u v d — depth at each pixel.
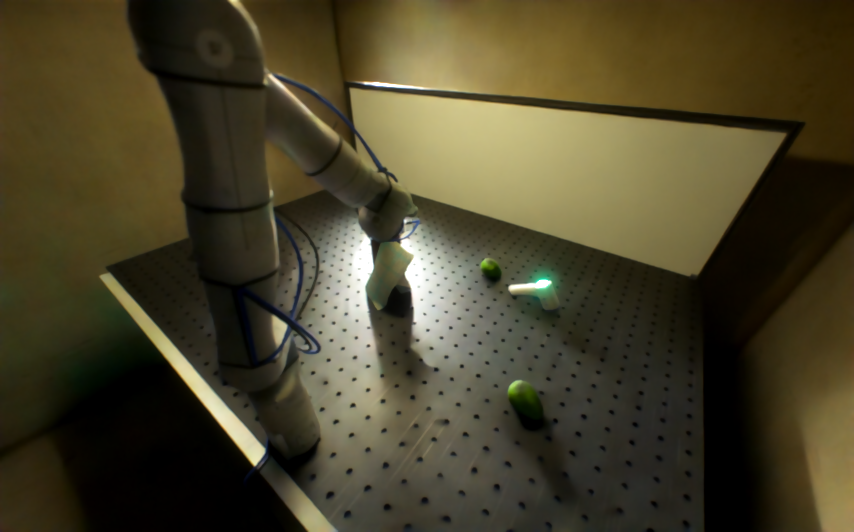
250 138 0.307
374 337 0.909
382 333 0.922
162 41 0.237
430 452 0.650
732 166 0.975
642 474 0.622
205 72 0.257
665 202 1.121
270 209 0.371
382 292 0.969
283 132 0.377
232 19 0.253
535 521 0.557
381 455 0.644
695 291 1.110
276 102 0.364
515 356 0.859
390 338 0.906
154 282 1.105
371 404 0.736
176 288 1.079
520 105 1.259
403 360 0.842
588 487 0.602
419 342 0.896
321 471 0.618
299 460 0.644
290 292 1.071
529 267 1.219
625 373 0.819
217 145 0.291
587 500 0.584
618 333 0.936
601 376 0.810
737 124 0.927
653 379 0.805
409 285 1.037
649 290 1.111
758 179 0.950
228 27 0.253
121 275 1.136
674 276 1.184
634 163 1.122
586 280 1.154
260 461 0.622
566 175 1.278
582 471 0.625
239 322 0.391
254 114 0.299
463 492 0.597
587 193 1.262
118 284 1.097
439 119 1.504
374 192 0.471
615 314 1.005
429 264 1.225
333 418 0.707
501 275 1.172
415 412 0.722
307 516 0.560
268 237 0.378
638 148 1.095
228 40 0.256
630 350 0.883
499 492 0.593
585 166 1.221
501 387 0.779
